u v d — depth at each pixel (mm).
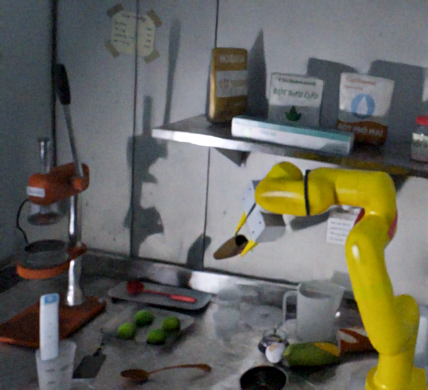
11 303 1425
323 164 1531
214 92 1353
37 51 1543
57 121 1580
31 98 1573
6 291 1477
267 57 1486
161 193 1594
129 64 1526
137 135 1565
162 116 1547
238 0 1463
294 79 1369
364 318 1028
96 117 1566
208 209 1590
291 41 1471
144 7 1490
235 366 1297
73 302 1429
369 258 1002
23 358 1224
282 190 1080
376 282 1005
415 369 1232
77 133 1581
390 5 1429
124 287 1571
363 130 1369
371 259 1002
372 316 1015
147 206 1606
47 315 1198
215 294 1598
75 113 1570
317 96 1377
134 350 1305
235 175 1562
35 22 1527
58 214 1309
